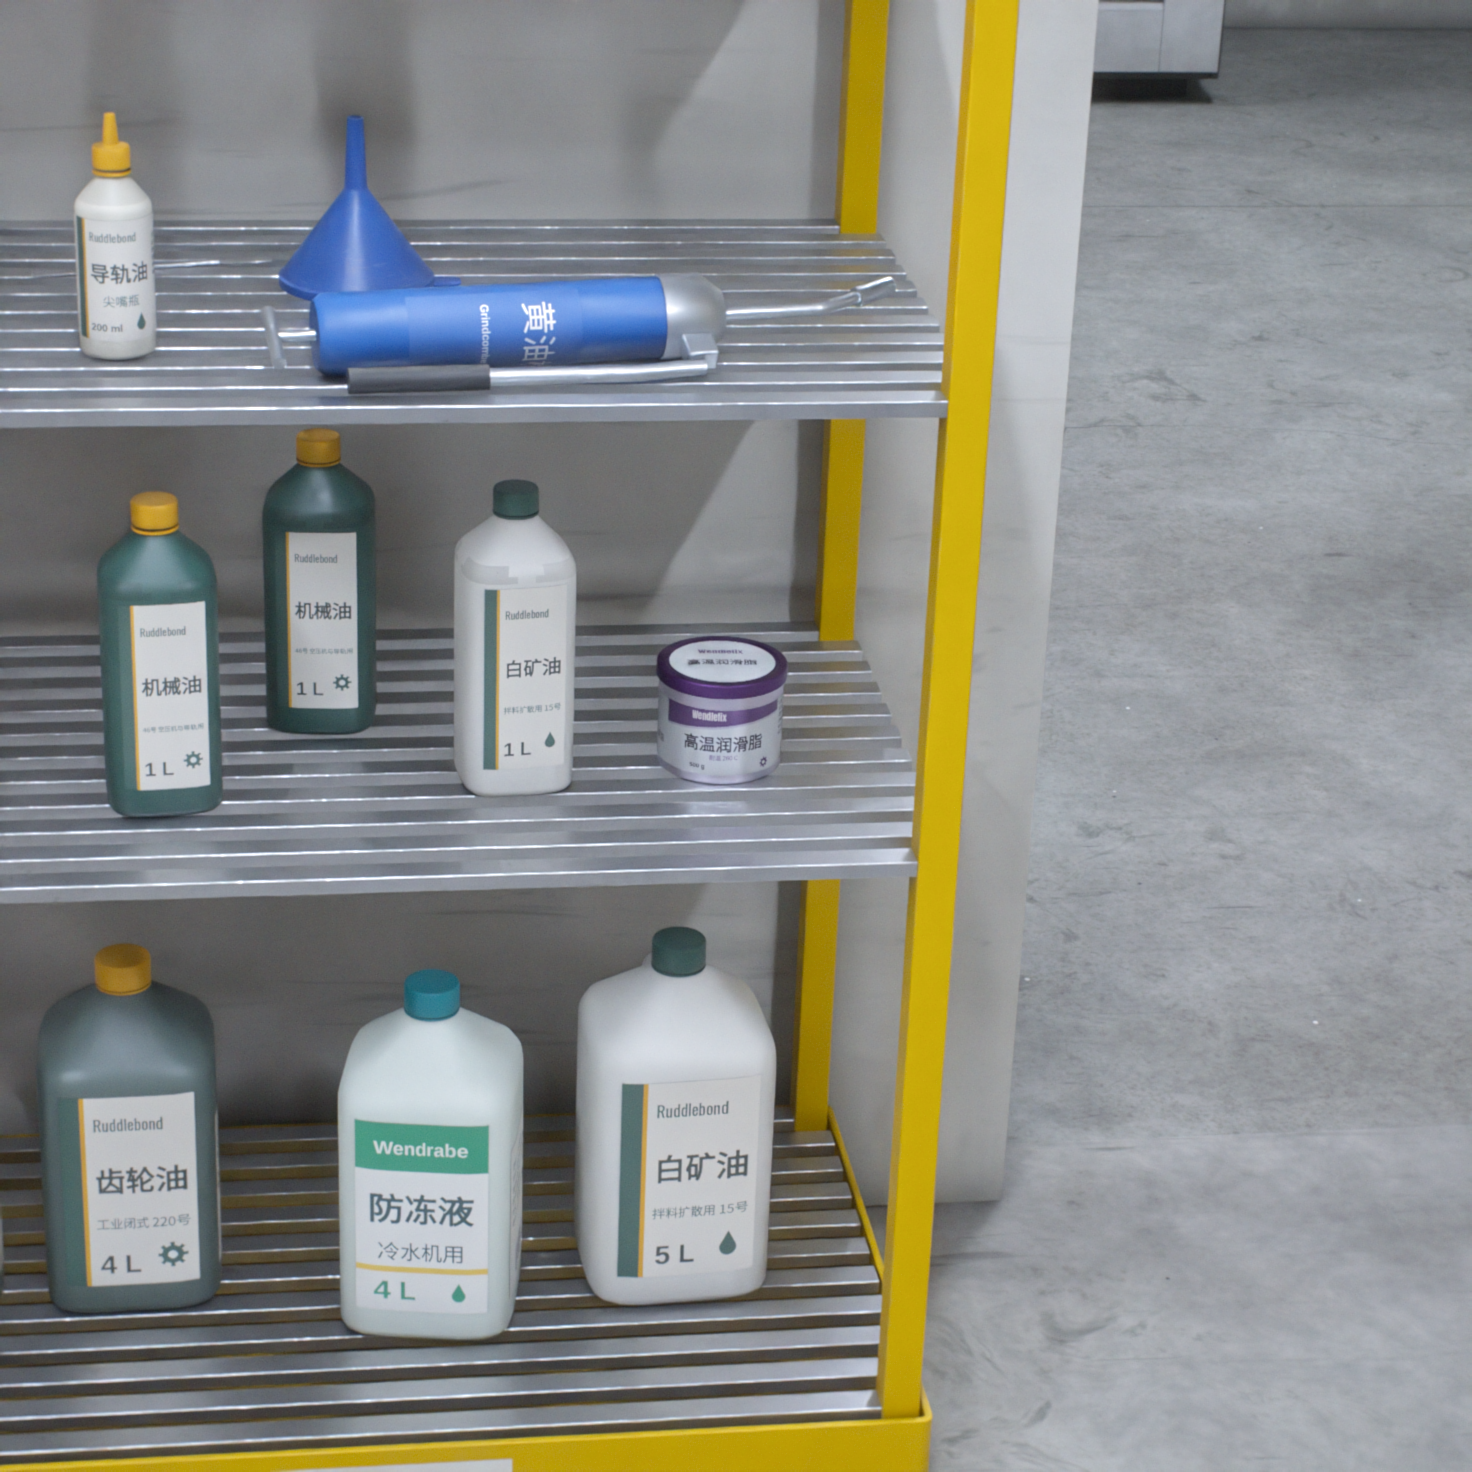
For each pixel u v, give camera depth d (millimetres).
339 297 2270
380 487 2776
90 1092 2617
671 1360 2687
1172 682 4304
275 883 2369
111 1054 2624
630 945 2983
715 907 2979
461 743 2509
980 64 2194
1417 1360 2931
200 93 2623
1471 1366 2926
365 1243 2649
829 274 2565
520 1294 2752
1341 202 6531
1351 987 3560
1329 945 3647
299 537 2527
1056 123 2728
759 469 2816
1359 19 8018
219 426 2736
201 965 2933
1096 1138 3257
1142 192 6547
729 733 2524
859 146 2660
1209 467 5074
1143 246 6190
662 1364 2687
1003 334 2796
